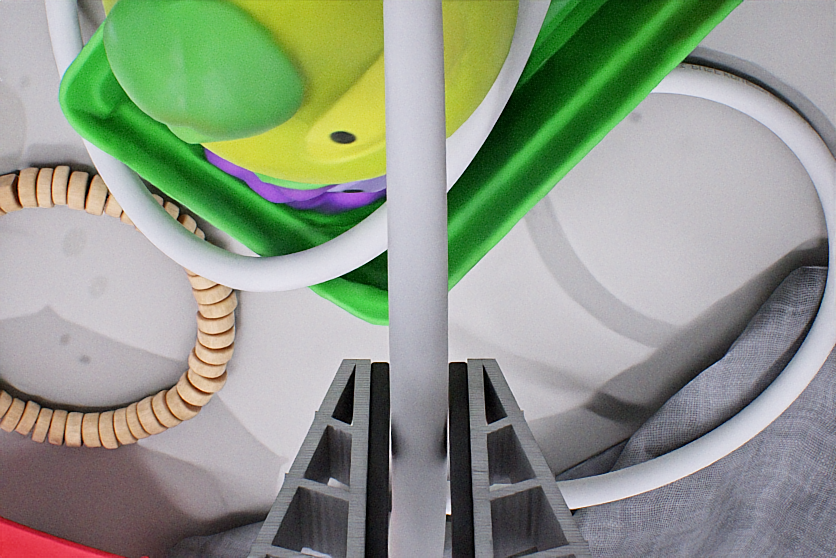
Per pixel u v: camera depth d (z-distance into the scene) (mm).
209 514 366
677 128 307
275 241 266
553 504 146
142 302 331
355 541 142
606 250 324
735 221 319
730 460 335
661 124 307
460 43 196
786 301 319
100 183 308
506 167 265
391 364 154
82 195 307
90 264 326
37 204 309
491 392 162
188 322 334
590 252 324
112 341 337
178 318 334
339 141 199
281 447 354
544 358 339
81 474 359
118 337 337
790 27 295
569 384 343
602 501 316
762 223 320
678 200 317
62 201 308
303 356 339
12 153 310
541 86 266
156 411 338
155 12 176
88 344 338
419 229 148
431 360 152
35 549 316
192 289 322
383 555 143
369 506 148
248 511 365
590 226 320
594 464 353
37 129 308
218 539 361
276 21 176
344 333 336
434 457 159
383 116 196
